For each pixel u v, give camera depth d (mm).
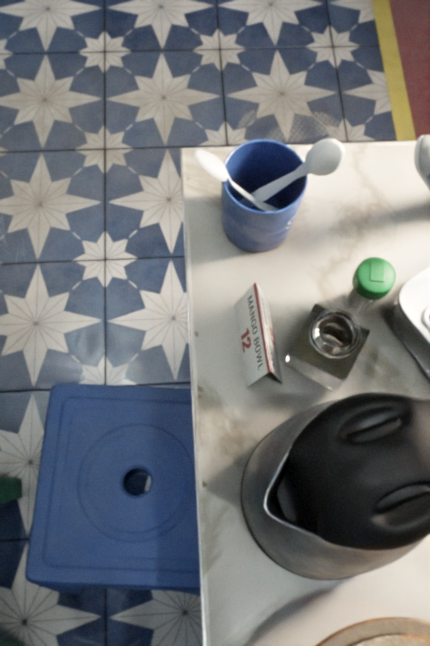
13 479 1291
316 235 722
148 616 1254
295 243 718
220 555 603
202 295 692
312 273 706
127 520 888
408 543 415
